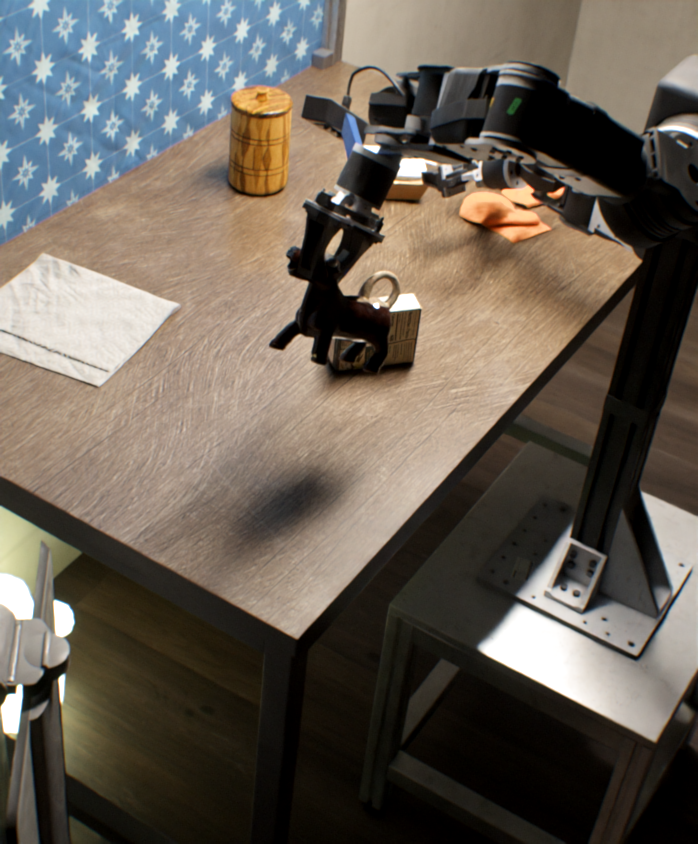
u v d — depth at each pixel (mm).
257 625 1420
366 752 2094
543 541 1998
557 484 2116
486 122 1280
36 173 1916
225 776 2205
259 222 2022
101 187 2060
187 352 1757
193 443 1618
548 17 3689
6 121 1819
